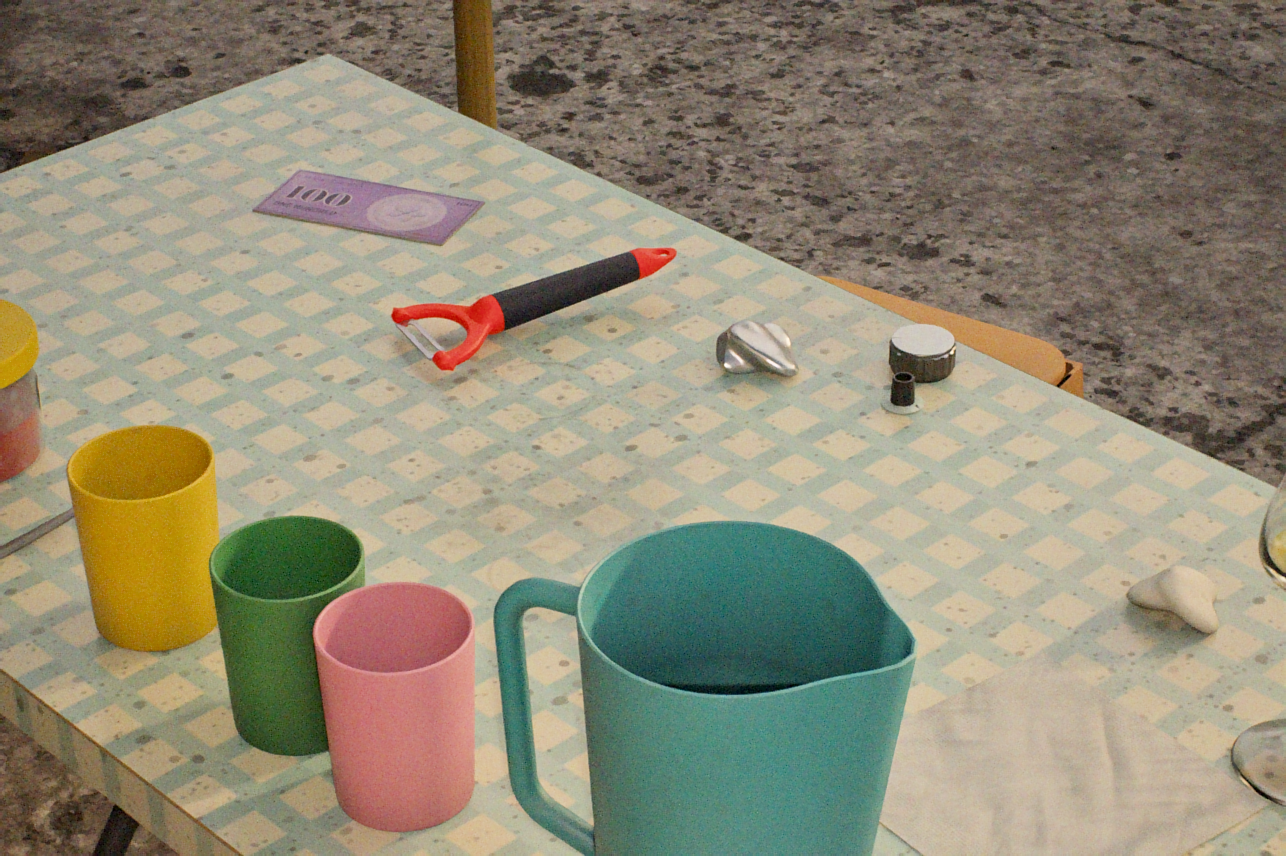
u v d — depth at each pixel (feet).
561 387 5.332
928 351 5.309
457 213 5.961
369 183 6.090
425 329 5.534
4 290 5.692
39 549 4.867
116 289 5.691
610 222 5.929
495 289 5.675
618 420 5.225
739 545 3.807
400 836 4.187
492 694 4.491
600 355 5.437
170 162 6.203
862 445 5.139
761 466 5.080
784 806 3.567
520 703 3.866
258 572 4.408
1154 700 4.460
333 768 4.211
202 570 4.563
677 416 5.235
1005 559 4.811
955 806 4.230
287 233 5.899
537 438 5.172
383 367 5.405
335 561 4.399
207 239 5.879
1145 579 4.666
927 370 5.311
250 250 5.834
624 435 5.178
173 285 5.703
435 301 5.634
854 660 3.763
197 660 4.579
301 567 4.426
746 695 3.452
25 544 4.864
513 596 3.765
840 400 5.280
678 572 3.816
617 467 5.082
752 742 3.492
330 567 4.411
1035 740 4.364
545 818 3.947
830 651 3.813
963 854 4.134
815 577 3.782
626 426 5.206
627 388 5.327
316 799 4.264
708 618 3.865
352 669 4.031
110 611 4.569
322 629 4.151
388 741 4.089
